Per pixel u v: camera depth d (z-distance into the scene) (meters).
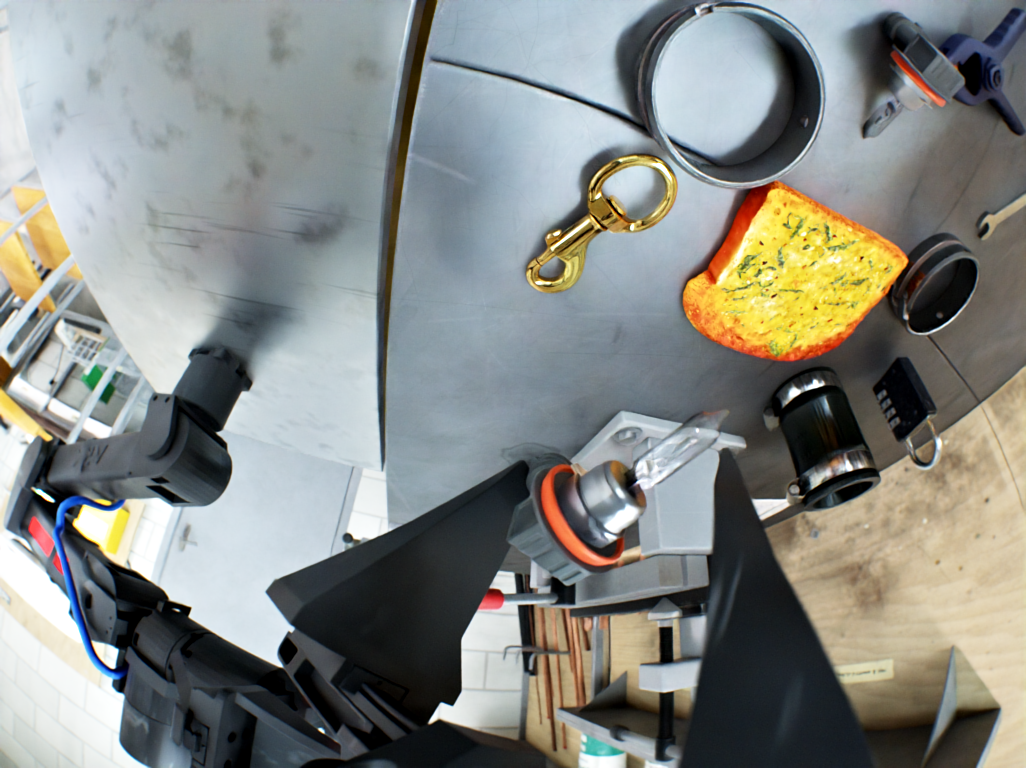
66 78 0.065
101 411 1.376
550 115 0.121
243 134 0.133
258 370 0.296
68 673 0.526
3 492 0.749
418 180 0.146
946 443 0.276
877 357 0.203
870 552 0.350
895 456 0.342
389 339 0.230
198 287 0.216
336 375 0.293
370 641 0.072
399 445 0.350
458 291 0.196
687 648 0.226
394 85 0.123
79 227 0.155
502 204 0.154
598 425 0.296
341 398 0.321
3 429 0.890
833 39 0.069
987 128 0.056
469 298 0.200
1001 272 0.111
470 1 0.086
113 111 0.098
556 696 1.054
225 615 1.166
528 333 0.218
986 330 0.153
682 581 0.227
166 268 0.199
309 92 0.121
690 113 0.112
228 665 0.128
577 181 0.143
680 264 0.171
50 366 1.301
